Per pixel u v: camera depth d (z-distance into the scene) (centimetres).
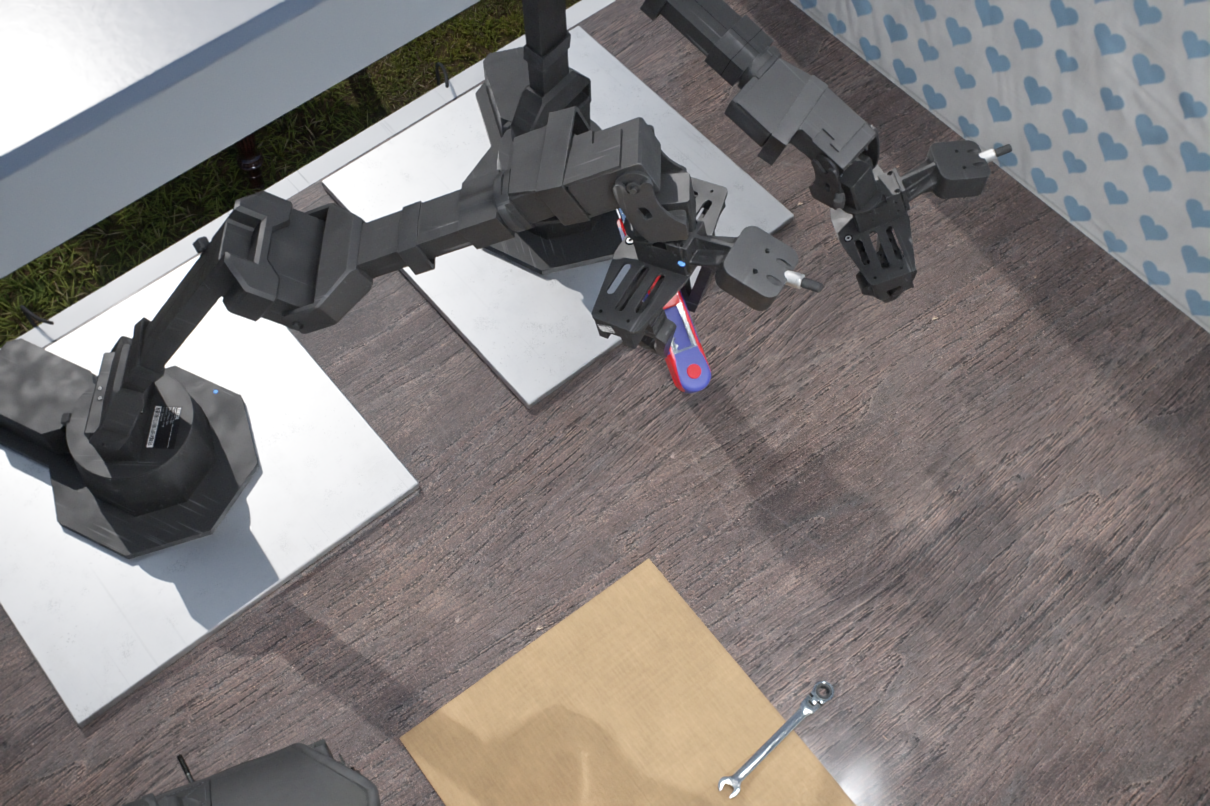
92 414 121.5
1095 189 144.8
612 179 91.1
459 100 159.1
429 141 155.9
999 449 136.6
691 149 155.2
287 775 93.1
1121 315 144.7
